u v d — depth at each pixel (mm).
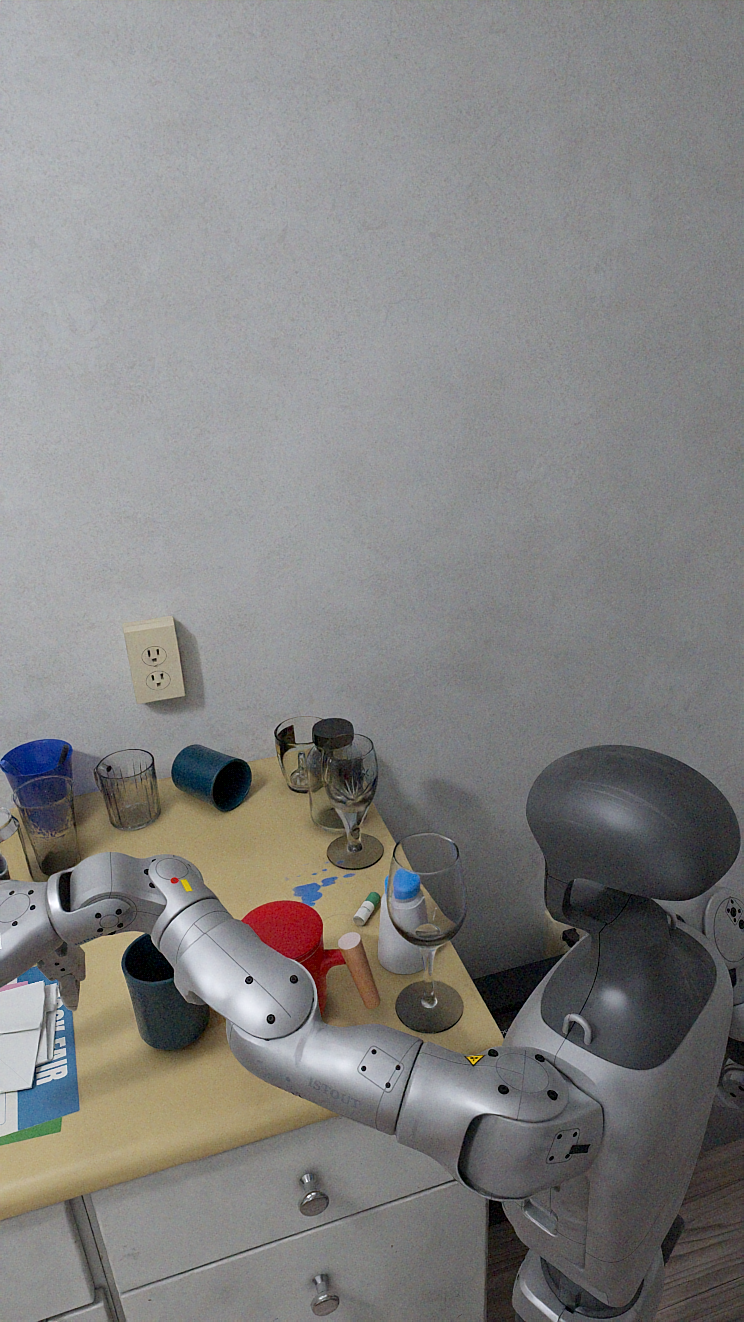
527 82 1127
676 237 1270
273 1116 829
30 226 1026
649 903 662
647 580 1498
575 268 1243
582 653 1519
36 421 1111
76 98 991
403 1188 952
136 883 692
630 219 1239
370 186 1120
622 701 1589
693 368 1363
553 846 600
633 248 1257
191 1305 922
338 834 1211
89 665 1260
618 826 569
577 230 1222
